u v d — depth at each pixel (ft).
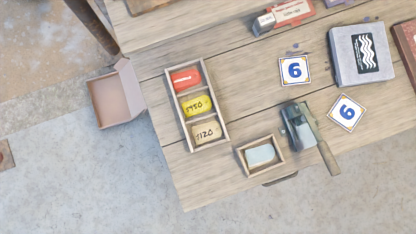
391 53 3.094
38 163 5.497
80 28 5.733
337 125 3.022
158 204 5.445
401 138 5.584
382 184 5.505
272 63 3.075
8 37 5.708
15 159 5.501
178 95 2.952
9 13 5.750
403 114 3.037
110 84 5.634
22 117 5.576
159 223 5.415
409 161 5.547
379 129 3.021
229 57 3.078
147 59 3.070
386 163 5.540
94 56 5.686
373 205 5.470
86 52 5.692
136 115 5.182
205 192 2.953
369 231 5.427
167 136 3.000
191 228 5.411
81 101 5.611
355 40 2.971
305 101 2.712
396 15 3.131
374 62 2.952
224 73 3.063
